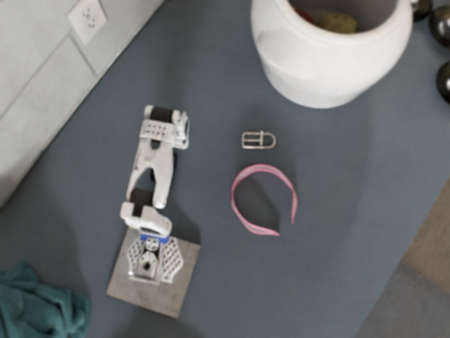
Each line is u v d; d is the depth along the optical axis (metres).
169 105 1.084
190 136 1.067
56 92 0.977
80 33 0.918
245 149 1.061
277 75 0.956
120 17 1.022
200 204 1.034
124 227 1.024
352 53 0.837
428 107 1.082
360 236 1.018
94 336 0.974
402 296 1.766
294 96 1.029
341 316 0.982
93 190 1.042
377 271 1.002
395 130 1.069
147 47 1.116
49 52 0.875
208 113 1.079
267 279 0.999
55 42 0.873
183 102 1.085
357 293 0.992
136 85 1.095
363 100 1.085
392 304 1.760
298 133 1.068
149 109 0.802
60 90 0.986
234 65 1.105
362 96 1.087
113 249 1.014
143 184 1.044
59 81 0.963
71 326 0.938
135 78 1.099
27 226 1.024
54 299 0.931
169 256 0.979
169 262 0.976
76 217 1.029
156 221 0.798
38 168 1.053
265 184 1.043
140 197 0.774
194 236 1.019
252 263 1.007
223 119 1.076
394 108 1.081
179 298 0.976
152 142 0.813
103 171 1.051
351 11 1.089
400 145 1.062
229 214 1.029
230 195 1.038
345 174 1.048
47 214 1.030
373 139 1.065
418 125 1.072
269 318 0.982
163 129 0.790
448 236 1.815
